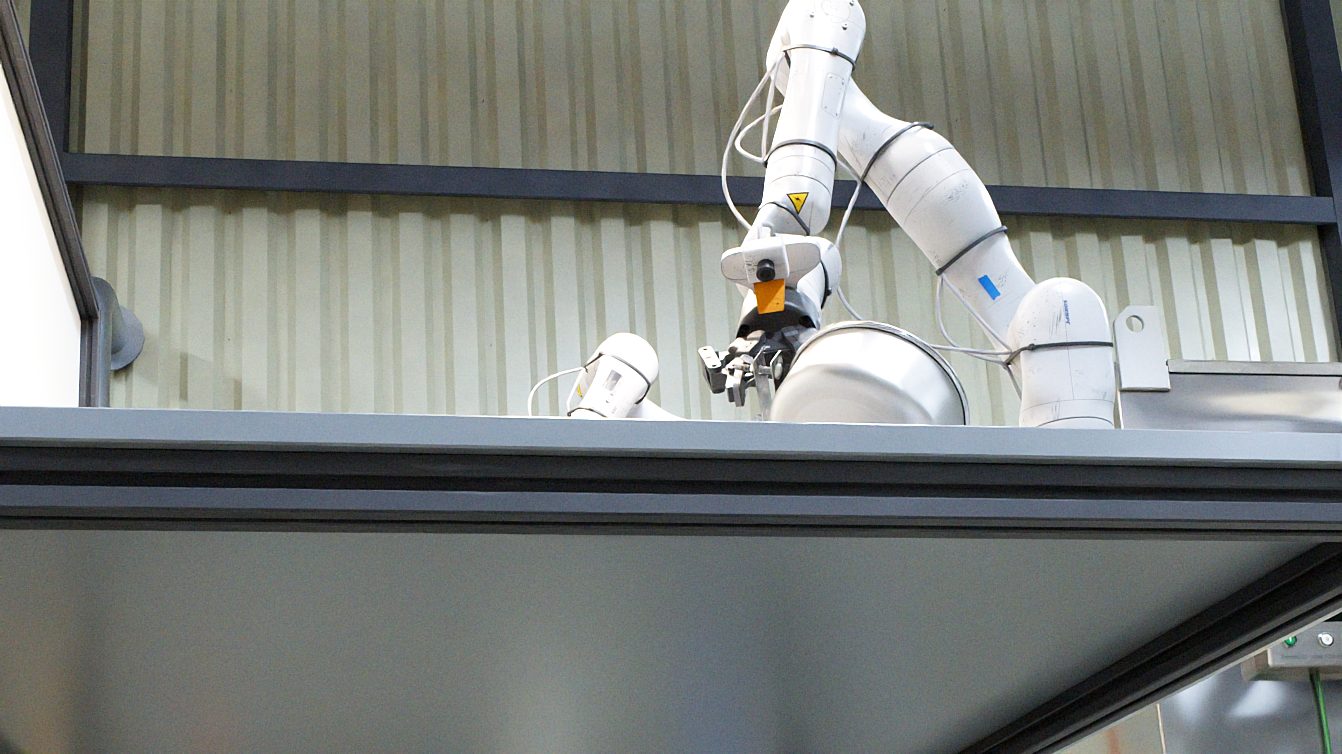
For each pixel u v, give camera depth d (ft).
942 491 3.628
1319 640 9.637
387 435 3.395
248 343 20.800
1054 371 5.477
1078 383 5.461
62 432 3.292
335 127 21.841
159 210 21.072
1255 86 24.016
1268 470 3.733
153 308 20.741
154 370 20.545
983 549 4.216
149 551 3.949
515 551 4.068
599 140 22.182
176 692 5.246
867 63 23.153
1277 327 22.920
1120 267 22.869
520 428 3.444
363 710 5.590
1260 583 4.561
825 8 5.800
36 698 5.241
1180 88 23.772
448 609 4.512
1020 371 5.711
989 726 6.284
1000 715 6.106
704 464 3.524
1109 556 4.318
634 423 3.487
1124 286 22.785
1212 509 3.687
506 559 4.124
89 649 4.732
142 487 3.325
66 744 5.884
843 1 5.835
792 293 4.956
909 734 6.360
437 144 21.985
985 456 3.599
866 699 5.763
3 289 7.095
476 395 21.049
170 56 21.707
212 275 20.956
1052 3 23.724
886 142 5.765
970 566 4.348
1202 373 10.165
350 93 21.845
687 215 22.237
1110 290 22.851
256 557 4.025
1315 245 23.333
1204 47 24.060
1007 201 22.385
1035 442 3.622
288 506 3.360
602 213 21.922
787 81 5.969
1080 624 4.945
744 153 5.844
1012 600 4.669
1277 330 22.908
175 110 21.585
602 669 5.206
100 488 3.310
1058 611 4.799
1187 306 22.804
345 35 22.049
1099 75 23.538
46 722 5.554
